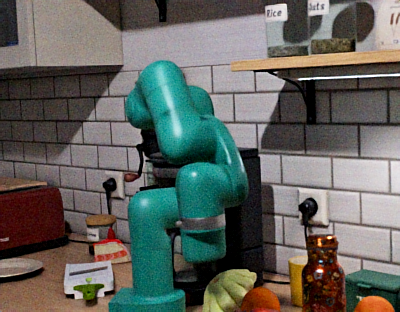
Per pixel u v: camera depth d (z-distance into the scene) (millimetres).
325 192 1728
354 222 1690
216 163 1285
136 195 1433
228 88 1931
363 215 1670
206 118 1281
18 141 2729
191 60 2023
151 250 1421
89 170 2420
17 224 2200
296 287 1590
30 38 2014
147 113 1373
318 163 1746
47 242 2280
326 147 1724
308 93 1738
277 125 1825
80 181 2464
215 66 1958
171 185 1640
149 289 1429
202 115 1293
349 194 1692
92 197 2423
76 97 2433
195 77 2016
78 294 1732
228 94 1935
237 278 1524
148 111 1372
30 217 2231
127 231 2307
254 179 1721
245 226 1709
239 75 1898
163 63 1316
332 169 1721
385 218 1629
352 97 1658
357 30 1633
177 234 1638
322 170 1740
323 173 1738
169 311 1420
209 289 1539
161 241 1427
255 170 1721
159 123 1276
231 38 1908
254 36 1851
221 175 1225
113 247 2050
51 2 2052
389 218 1622
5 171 2818
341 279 1260
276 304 1455
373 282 1490
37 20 2024
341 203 1710
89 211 2445
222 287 1517
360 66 1421
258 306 1441
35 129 2632
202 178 1207
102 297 1738
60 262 2109
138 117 1375
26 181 2577
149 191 1439
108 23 2188
